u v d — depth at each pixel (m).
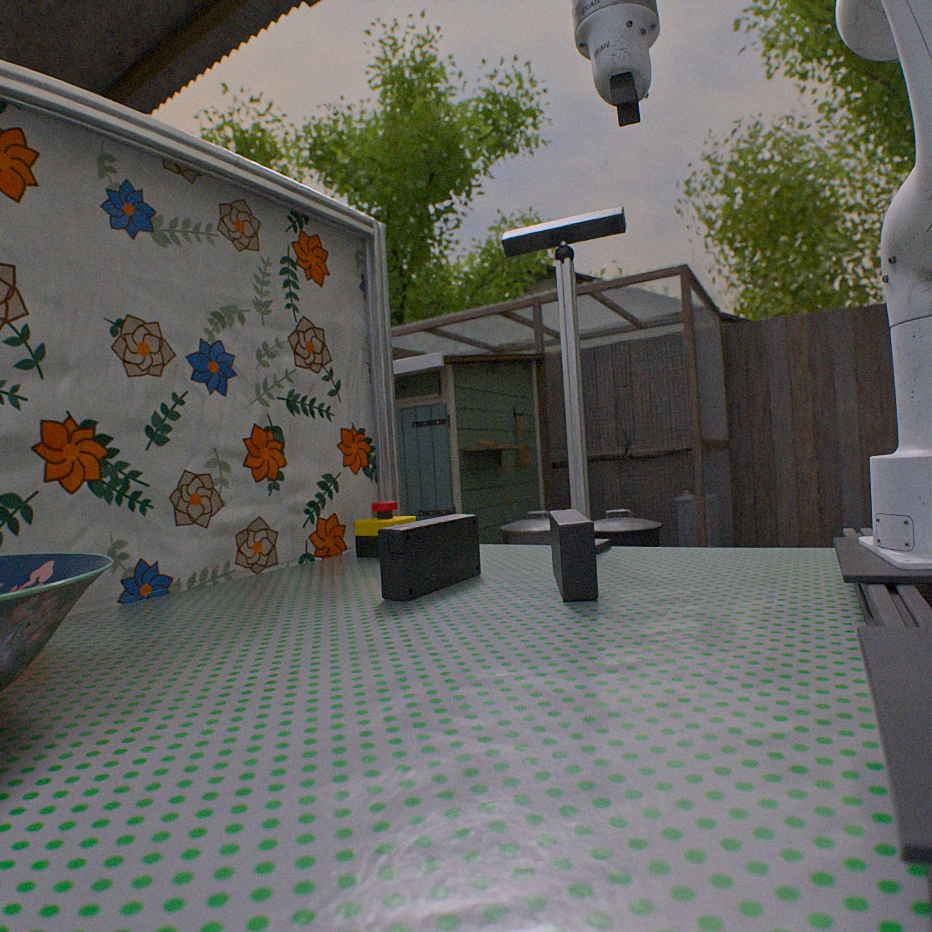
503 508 3.030
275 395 0.806
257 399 0.779
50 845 0.180
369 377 0.981
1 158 0.503
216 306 0.728
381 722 0.284
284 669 0.372
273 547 0.790
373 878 0.168
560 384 4.766
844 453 3.715
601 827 0.187
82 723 0.289
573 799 0.206
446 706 0.299
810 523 3.843
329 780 0.230
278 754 0.254
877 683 0.194
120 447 0.614
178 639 0.456
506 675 0.339
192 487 0.689
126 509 0.616
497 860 0.174
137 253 0.635
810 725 0.242
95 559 0.359
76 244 0.574
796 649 0.339
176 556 0.665
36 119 0.530
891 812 0.171
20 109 0.514
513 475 3.149
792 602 0.445
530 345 4.783
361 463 0.952
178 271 0.682
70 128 0.563
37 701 0.320
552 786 0.216
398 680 0.342
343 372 0.927
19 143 0.517
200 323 0.707
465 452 2.730
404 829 0.194
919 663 0.206
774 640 0.360
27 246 0.530
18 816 0.196
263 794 0.220
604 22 0.451
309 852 0.182
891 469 0.394
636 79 0.474
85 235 0.582
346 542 0.913
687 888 0.153
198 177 0.706
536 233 0.778
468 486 2.738
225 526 0.726
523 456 3.193
